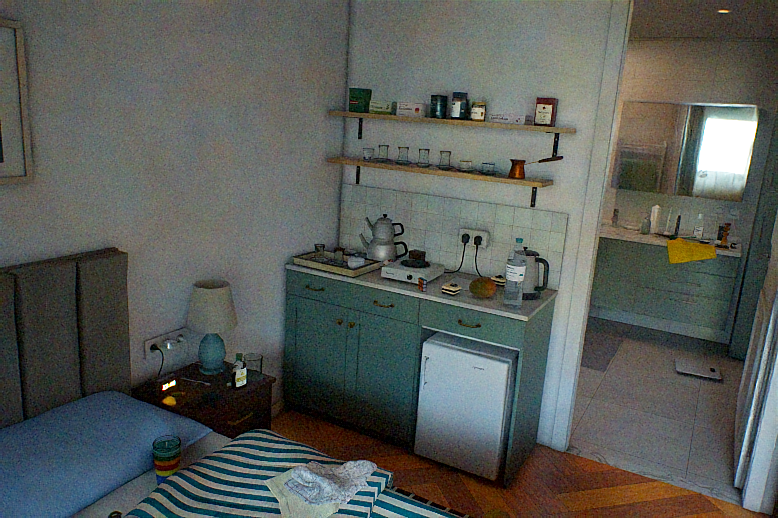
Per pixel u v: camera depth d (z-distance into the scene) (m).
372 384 3.243
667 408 3.958
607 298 5.173
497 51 3.149
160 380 2.500
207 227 2.816
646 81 5.170
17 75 1.958
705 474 3.230
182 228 2.687
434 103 3.185
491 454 2.965
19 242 2.070
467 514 2.777
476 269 3.327
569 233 3.138
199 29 2.584
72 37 2.111
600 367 4.531
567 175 3.092
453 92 3.137
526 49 3.078
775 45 4.705
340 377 3.325
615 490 3.035
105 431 1.914
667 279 4.923
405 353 3.102
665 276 4.927
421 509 1.794
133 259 2.488
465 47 3.224
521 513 2.810
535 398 3.212
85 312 2.236
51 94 2.081
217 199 2.842
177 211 2.646
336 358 3.315
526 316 2.760
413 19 3.333
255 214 3.090
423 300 2.999
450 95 3.309
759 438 2.874
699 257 4.757
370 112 3.368
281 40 3.041
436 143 3.396
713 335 5.270
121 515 1.741
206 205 2.788
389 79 3.463
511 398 2.996
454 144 3.348
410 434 3.197
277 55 3.034
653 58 5.114
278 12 2.988
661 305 4.980
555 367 3.299
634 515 2.850
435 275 3.227
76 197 2.224
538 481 3.066
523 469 3.162
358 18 3.487
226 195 2.888
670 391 4.217
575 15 2.942
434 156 3.416
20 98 1.972
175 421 2.047
